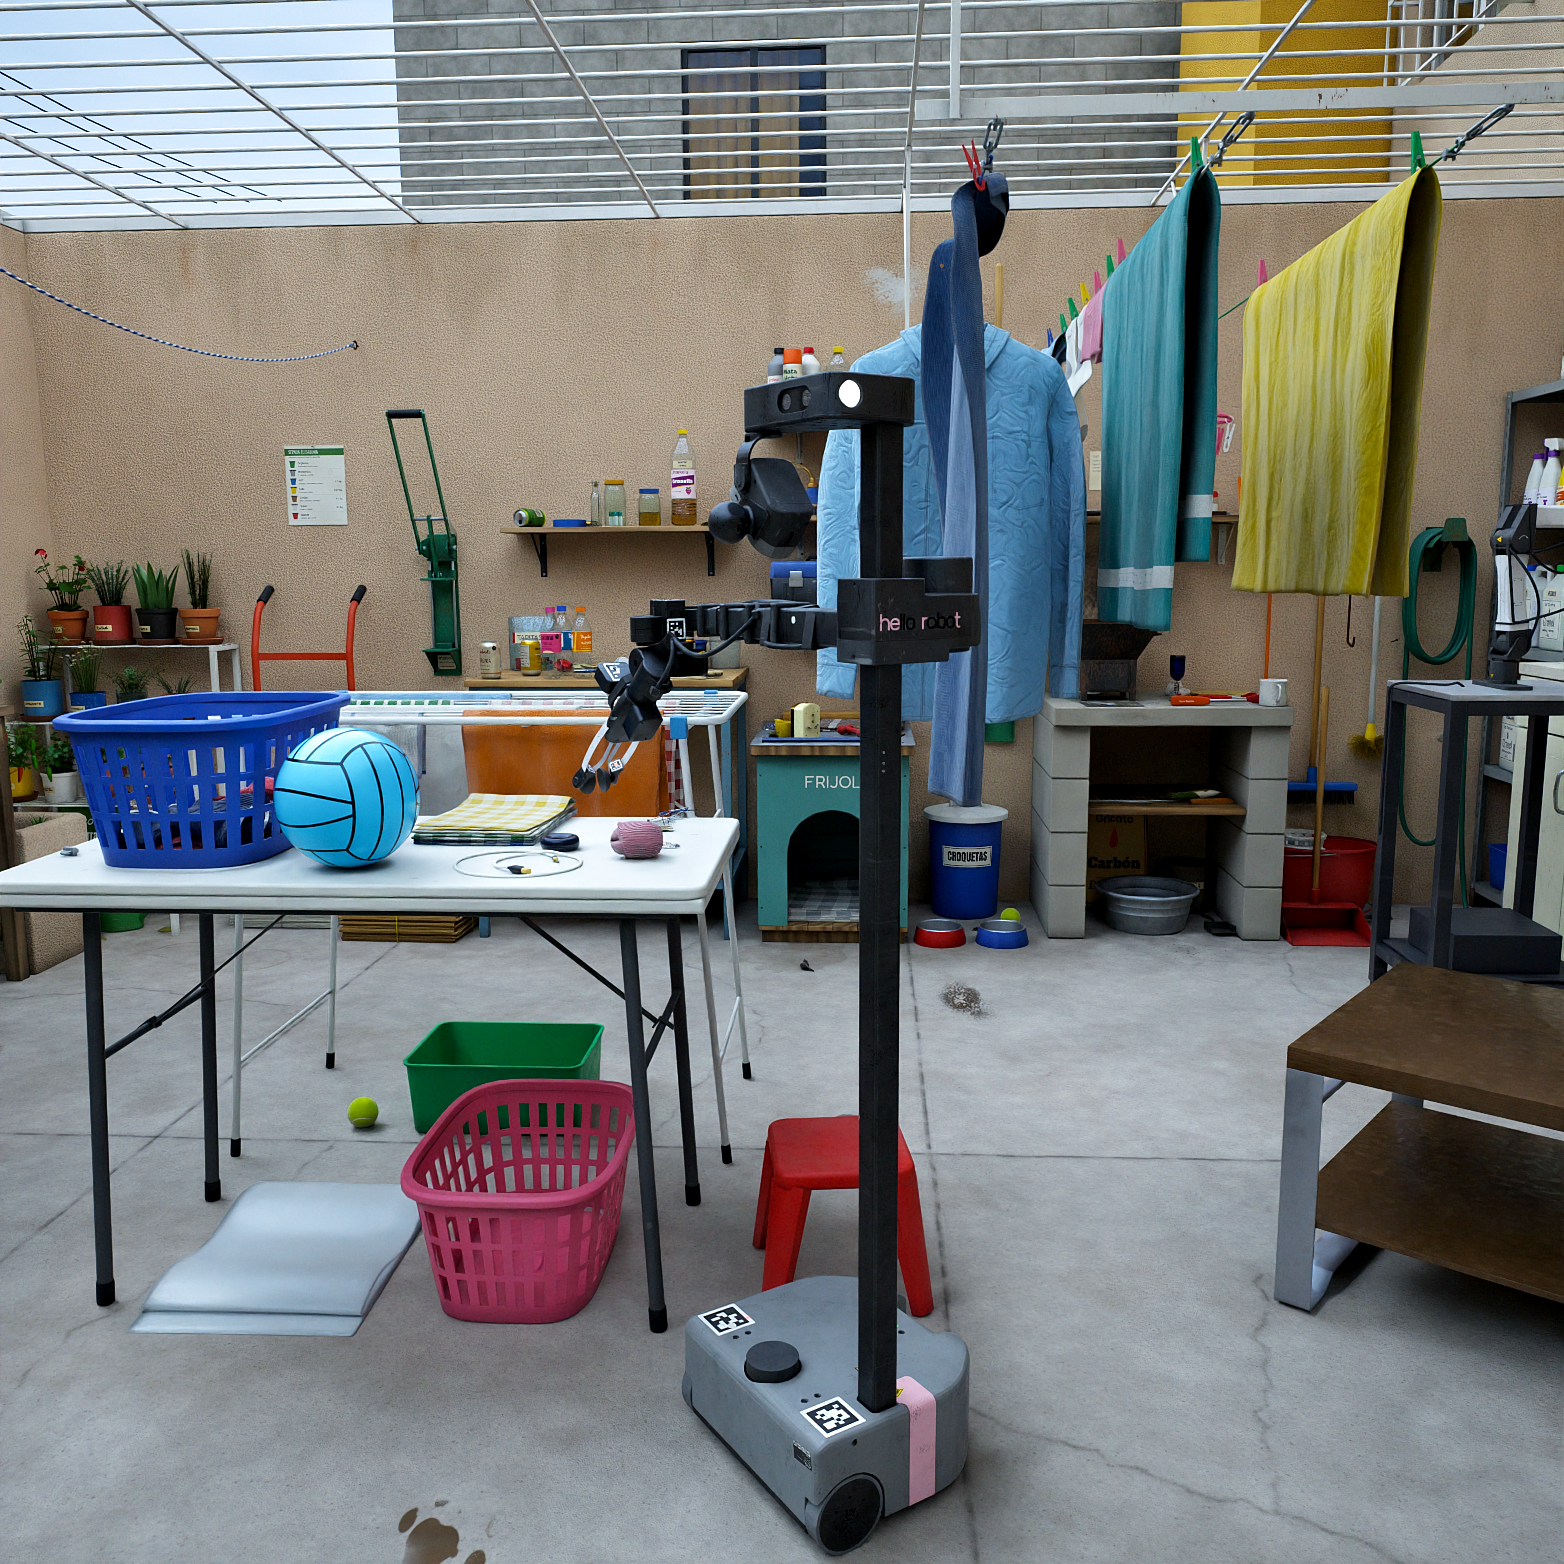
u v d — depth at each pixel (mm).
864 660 1515
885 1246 1648
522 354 4685
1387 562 2200
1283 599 4650
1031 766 4796
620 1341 2114
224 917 4711
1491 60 5268
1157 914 4375
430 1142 2300
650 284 4621
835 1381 1739
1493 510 4559
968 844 4557
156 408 4797
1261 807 4259
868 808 1567
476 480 4764
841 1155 2214
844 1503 1644
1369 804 4741
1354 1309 2191
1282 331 2645
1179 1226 2469
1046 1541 1675
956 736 2234
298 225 4666
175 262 4712
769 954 4217
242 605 4889
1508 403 4477
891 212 4537
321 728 2310
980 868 4581
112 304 4749
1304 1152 2144
